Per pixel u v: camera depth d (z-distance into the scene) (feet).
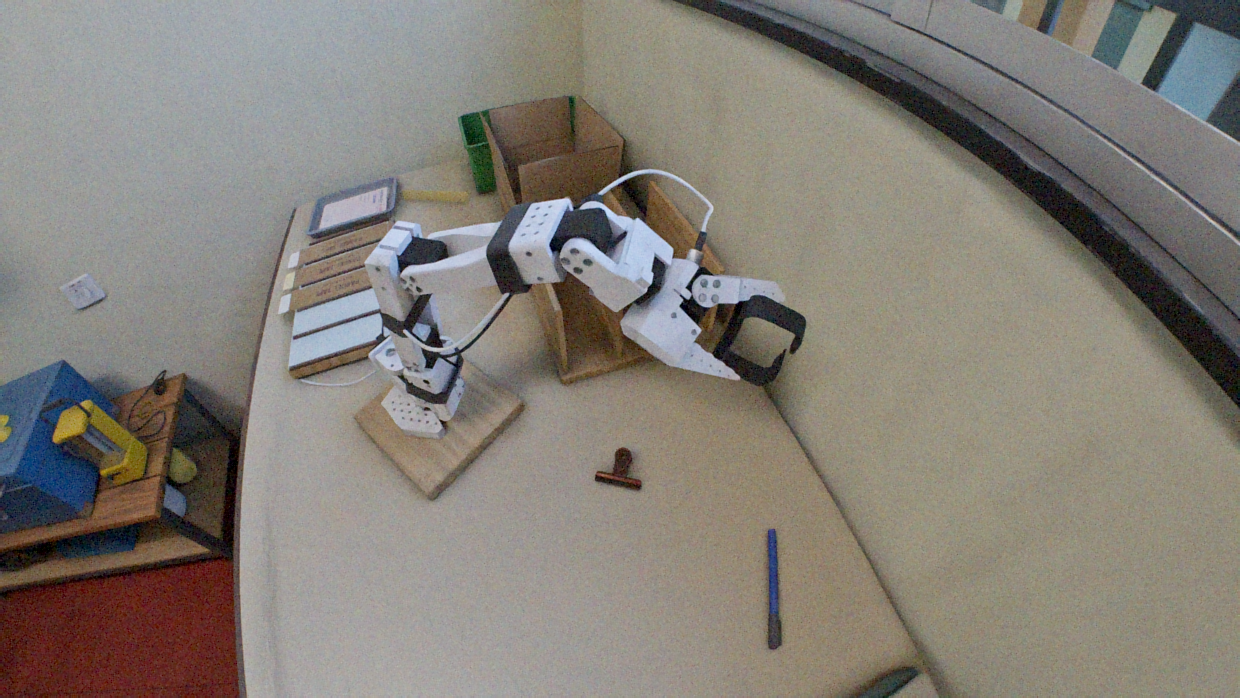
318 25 2.158
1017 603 0.815
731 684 1.146
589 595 1.350
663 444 1.715
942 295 0.981
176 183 2.362
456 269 0.995
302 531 1.420
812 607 1.292
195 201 2.534
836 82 1.091
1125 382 0.538
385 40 2.430
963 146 0.748
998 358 0.848
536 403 1.831
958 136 0.750
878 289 1.203
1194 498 0.401
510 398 1.774
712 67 1.639
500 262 0.938
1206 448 0.383
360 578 1.333
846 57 0.959
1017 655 0.796
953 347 0.980
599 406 1.824
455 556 1.418
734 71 1.518
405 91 2.750
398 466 1.599
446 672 1.156
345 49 2.356
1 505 1.746
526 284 0.993
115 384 3.122
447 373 1.491
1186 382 0.417
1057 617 0.687
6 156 1.449
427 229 2.601
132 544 3.035
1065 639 0.655
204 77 2.000
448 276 1.016
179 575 3.299
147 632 2.799
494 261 0.940
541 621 1.289
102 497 2.429
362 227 2.493
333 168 2.923
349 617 1.237
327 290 2.152
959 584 1.030
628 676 1.176
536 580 1.378
